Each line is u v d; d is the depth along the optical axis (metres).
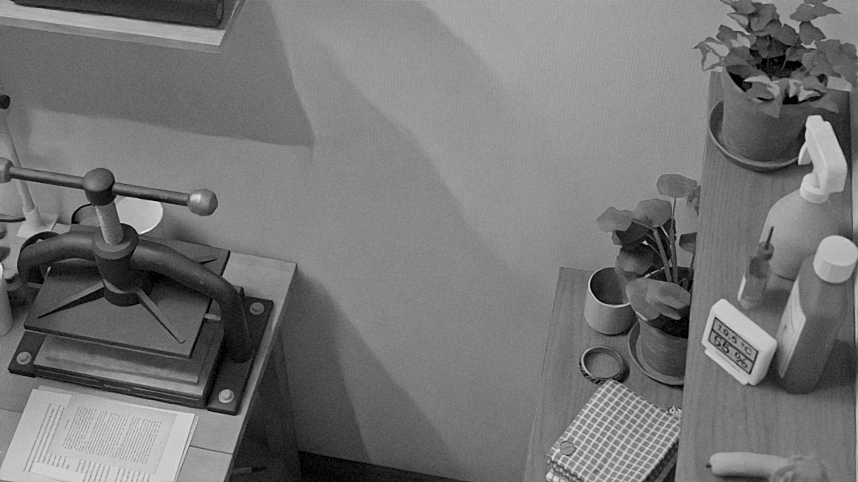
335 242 2.245
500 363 2.424
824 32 1.689
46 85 2.085
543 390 1.963
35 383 2.109
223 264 2.086
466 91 1.907
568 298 2.077
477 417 2.585
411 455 2.754
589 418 1.855
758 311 1.478
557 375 1.981
